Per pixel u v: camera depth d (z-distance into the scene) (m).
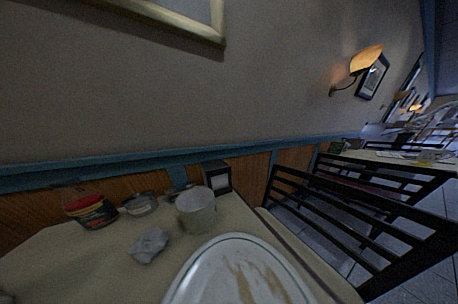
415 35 0.998
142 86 0.290
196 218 0.206
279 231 0.439
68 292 0.156
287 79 0.509
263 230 0.242
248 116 0.489
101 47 0.236
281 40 0.419
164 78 0.304
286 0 0.371
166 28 0.263
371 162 0.506
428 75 1.975
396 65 1.074
